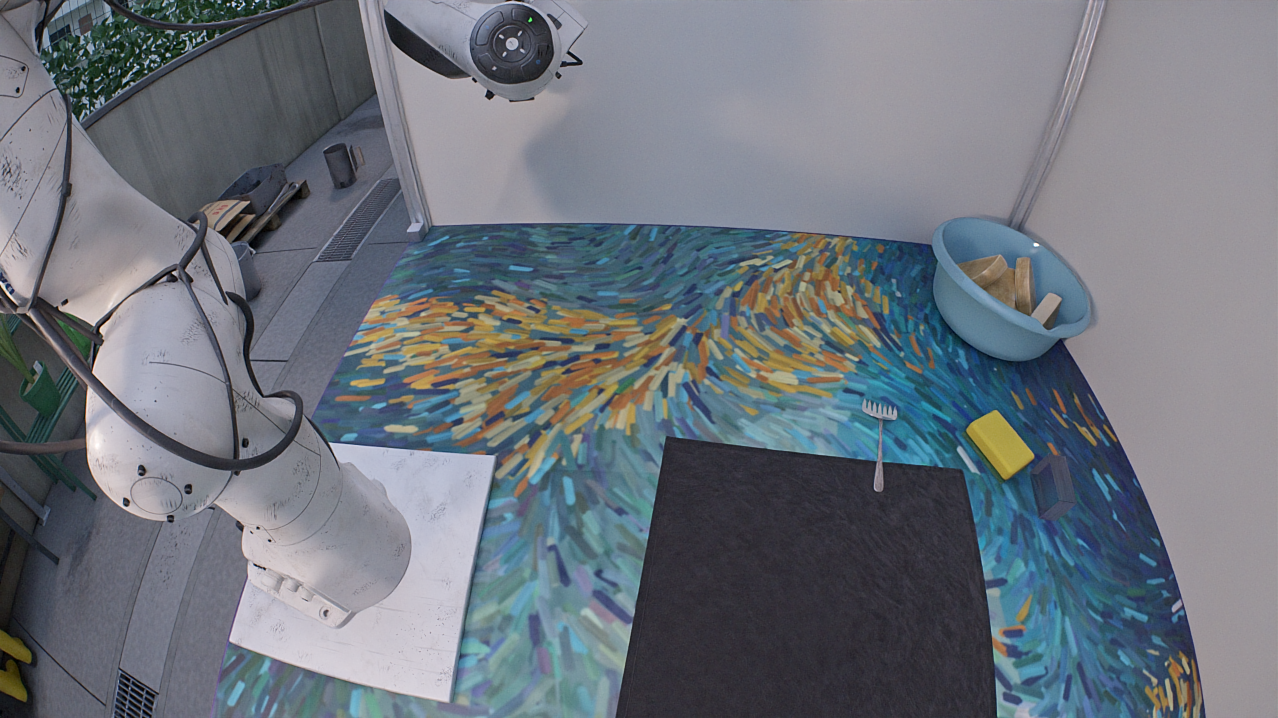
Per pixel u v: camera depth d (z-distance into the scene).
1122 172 0.589
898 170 0.859
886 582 0.496
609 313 0.790
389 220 2.481
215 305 0.251
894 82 0.733
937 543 0.526
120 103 1.424
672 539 0.535
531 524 0.546
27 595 0.786
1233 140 0.329
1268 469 0.302
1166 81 0.434
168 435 0.178
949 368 0.729
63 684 0.646
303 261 2.237
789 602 0.486
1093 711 0.354
